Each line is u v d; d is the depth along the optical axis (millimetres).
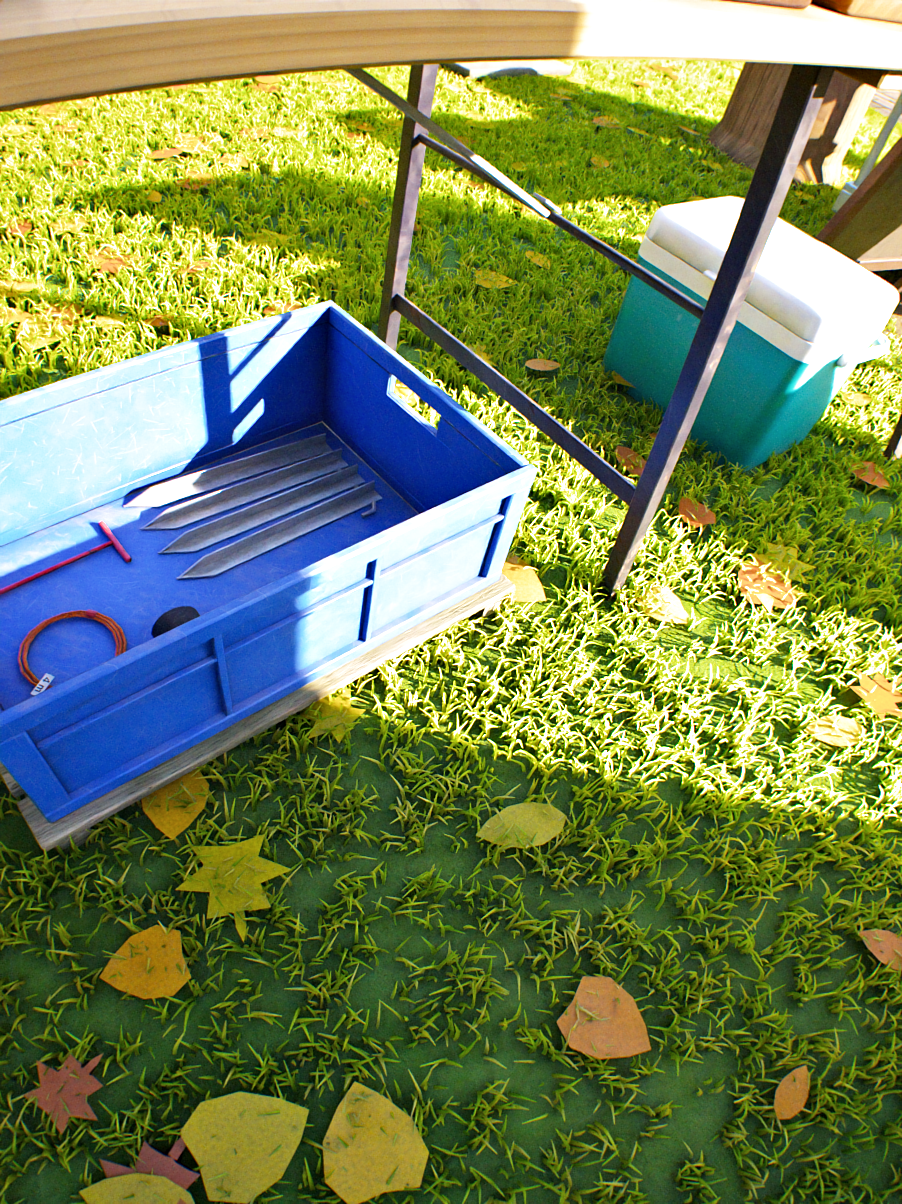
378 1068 676
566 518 1181
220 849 776
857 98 2117
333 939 734
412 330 1385
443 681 968
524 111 2357
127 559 931
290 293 1414
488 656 1002
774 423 1219
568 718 961
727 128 2358
